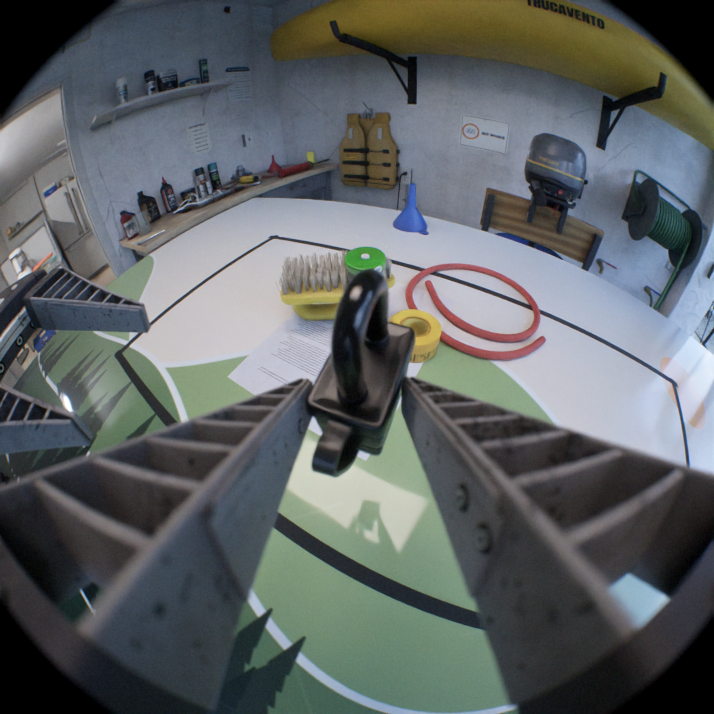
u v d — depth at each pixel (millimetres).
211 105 1039
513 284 444
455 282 456
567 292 451
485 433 52
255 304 426
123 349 370
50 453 217
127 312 91
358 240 575
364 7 375
